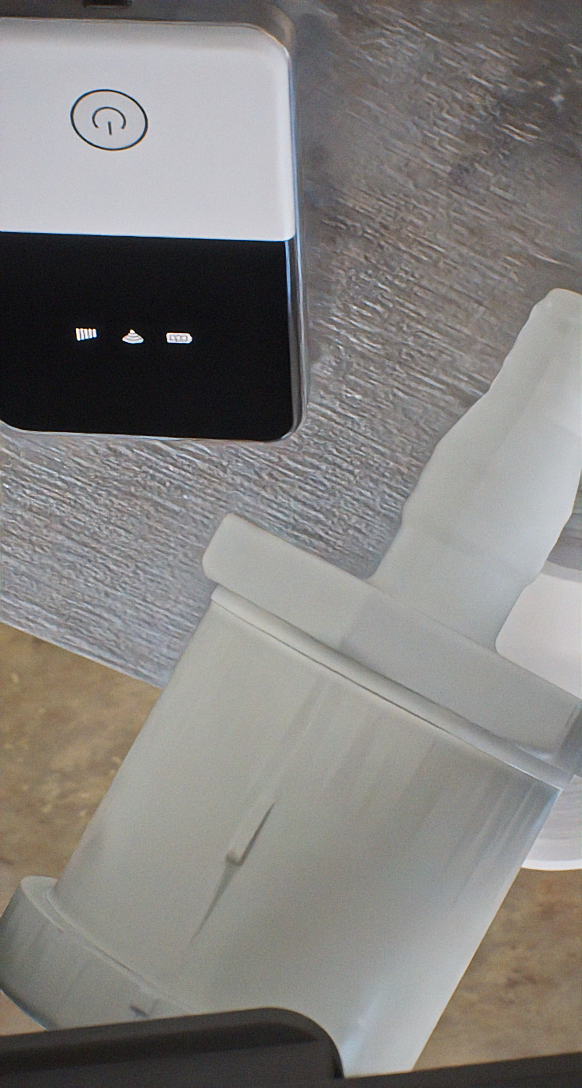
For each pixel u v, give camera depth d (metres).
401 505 0.542
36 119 0.457
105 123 0.456
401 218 0.484
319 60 0.459
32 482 0.548
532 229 0.483
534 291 0.494
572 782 0.533
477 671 0.229
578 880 2.139
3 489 0.551
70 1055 0.173
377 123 0.468
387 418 0.524
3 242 0.480
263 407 0.505
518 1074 0.159
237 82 0.447
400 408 0.521
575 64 0.454
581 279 0.491
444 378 0.514
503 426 0.242
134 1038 0.172
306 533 0.551
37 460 0.543
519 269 0.491
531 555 0.243
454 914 0.235
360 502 0.543
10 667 2.005
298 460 0.535
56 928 0.234
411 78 0.460
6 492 0.551
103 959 0.229
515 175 0.474
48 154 0.463
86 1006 0.229
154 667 0.590
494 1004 2.290
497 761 0.232
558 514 0.244
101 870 0.237
